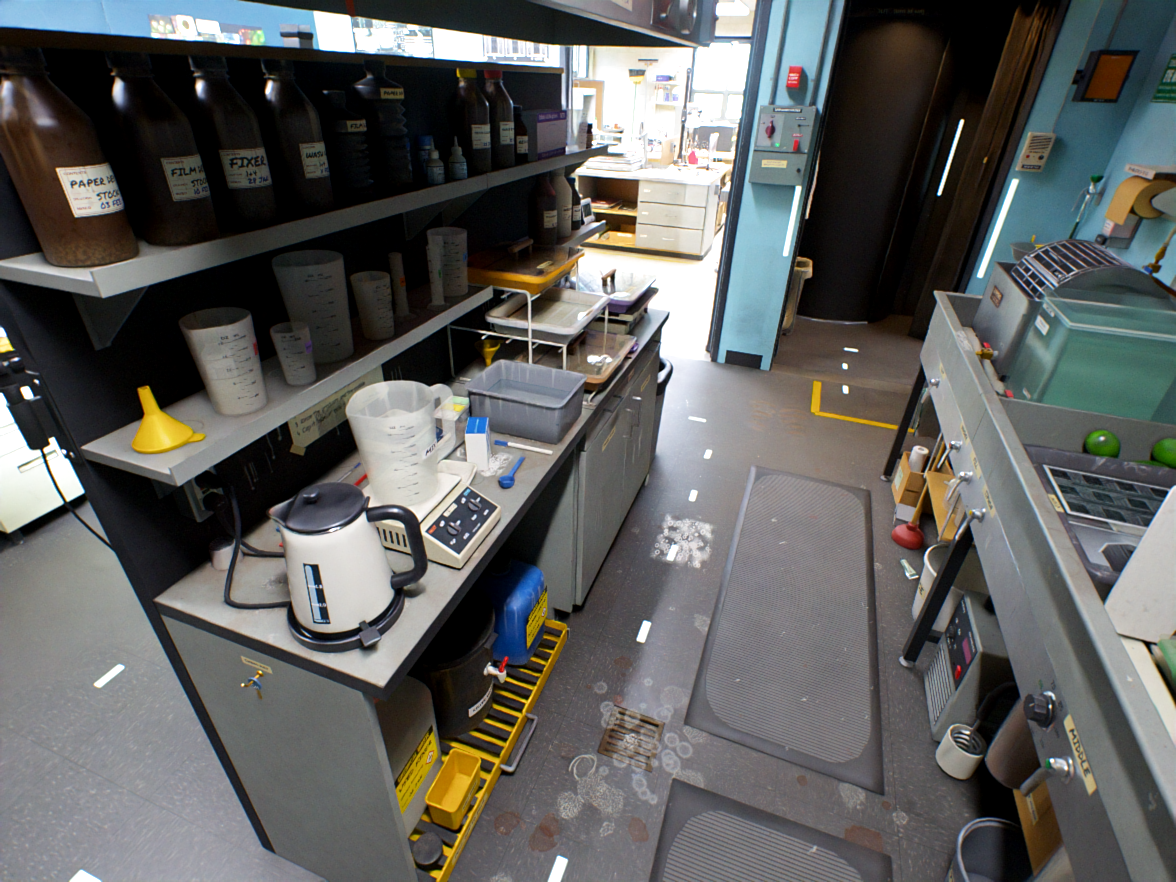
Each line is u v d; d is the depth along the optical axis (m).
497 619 1.743
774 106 3.156
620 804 1.558
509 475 1.305
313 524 0.834
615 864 1.438
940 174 4.440
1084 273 1.794
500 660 1.836
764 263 3.640
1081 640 0.984
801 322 4.773
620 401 1.814
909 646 1.911
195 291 0.958
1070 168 2.932
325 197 0.989
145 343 0.900
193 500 0.980
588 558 1.973
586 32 1.955
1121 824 0.806
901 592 2.243
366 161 1.069
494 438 1.467
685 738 1.720
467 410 1.551
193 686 1.111
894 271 4.646
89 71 0.764
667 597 2.187
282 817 1.289
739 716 1.780
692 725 1.751
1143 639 1.094
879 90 3.985
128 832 1.468
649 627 2.065
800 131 3.169
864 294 4.675
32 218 0.670
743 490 2.777
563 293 1.849
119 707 1.752
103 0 2.775
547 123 1.730
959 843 1.317
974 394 1.769
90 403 0.844
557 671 1.901
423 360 1.607
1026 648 1.157
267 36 3.591
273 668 0.958
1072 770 0.935
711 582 2.260
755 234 3.579
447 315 1.341
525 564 1.833
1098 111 2.799
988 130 3.829
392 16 1.281
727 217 3.717
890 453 2.803
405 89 1.326
